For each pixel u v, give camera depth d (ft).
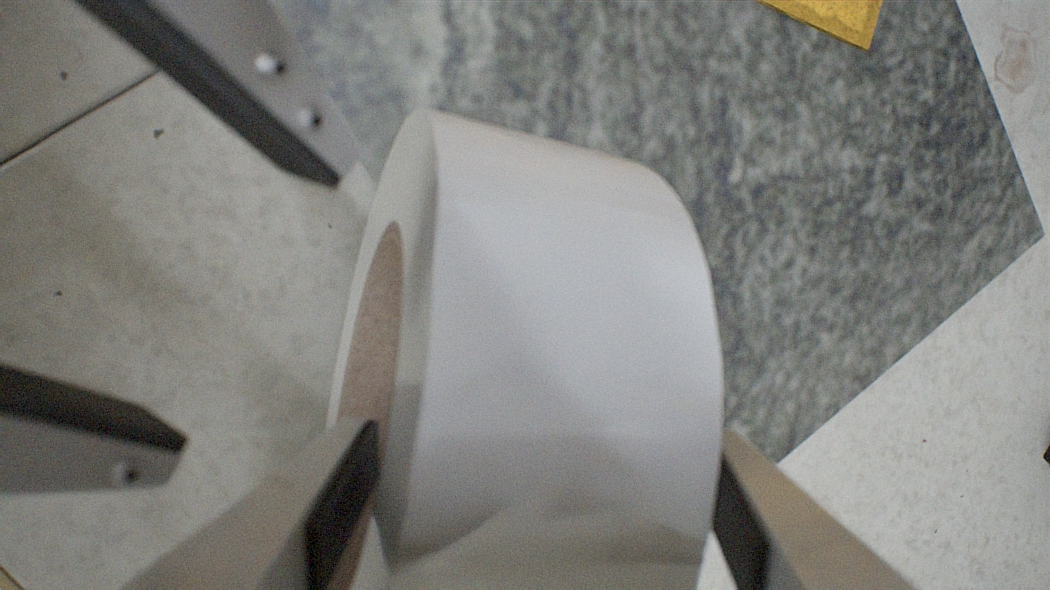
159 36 0.211
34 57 0.547
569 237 0.346
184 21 0.212
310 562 0.288
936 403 0.875
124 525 0.608
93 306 0.581
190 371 0.609
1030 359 0.916
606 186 0.389
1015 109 0.856
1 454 0.210
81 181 0.567
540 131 0.675
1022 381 0.916
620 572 0.319
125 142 0.573
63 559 0.597
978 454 0.908
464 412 0.296
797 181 0.769
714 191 0.740
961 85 0.822
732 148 0.740
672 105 0.713
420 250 0.351
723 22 0.719
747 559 0.287
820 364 0.809
